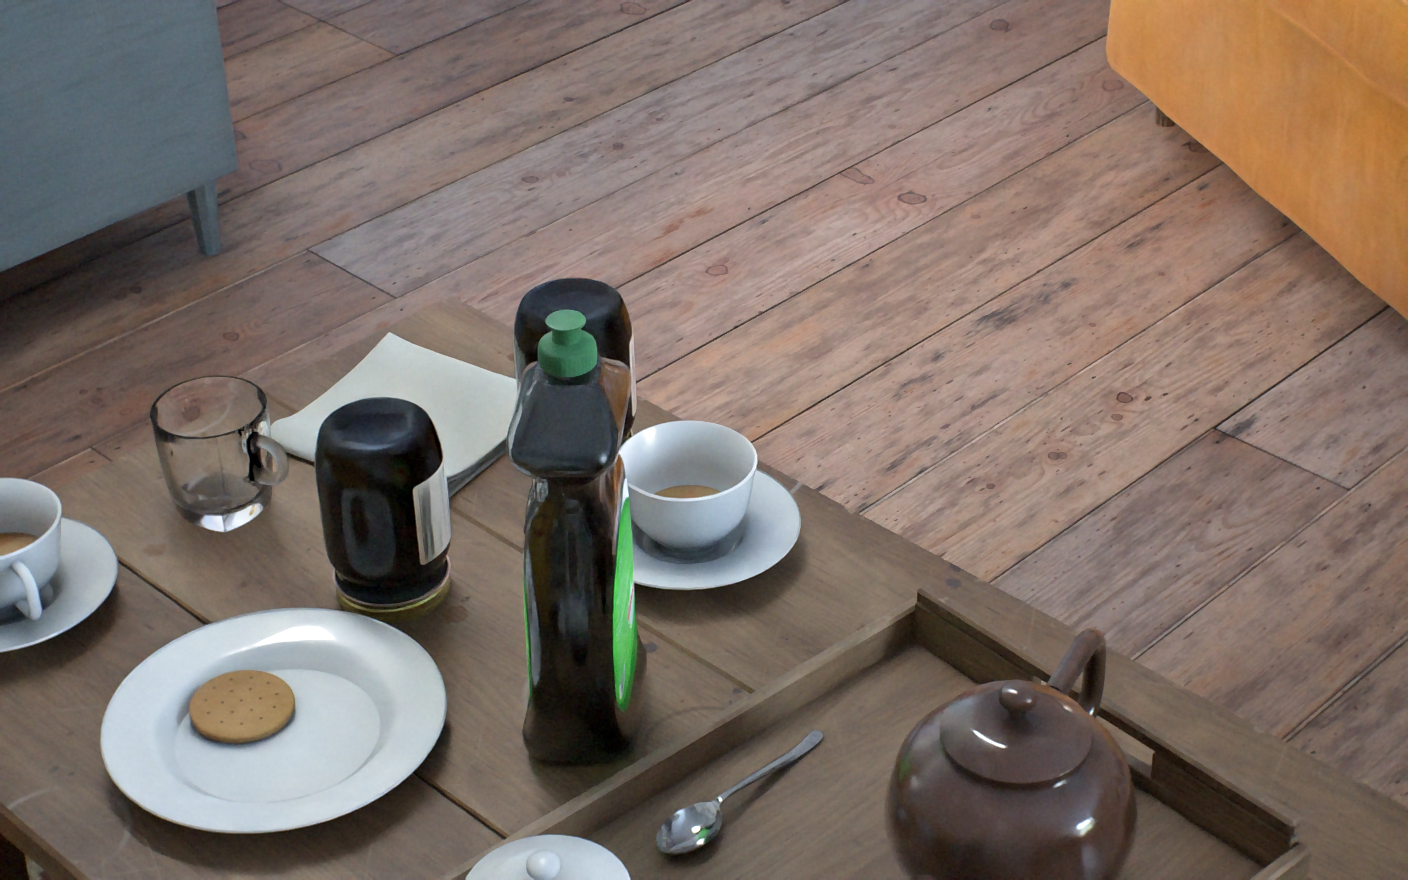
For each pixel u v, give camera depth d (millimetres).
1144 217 2910
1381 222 2566
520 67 3276
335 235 2913
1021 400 2594
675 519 1557
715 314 2749
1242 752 1444
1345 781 1422
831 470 2495
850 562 1603
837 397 2605
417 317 1865
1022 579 2341
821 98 3184
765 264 2837
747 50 3305
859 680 1495
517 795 1426
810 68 3257
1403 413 2560
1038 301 2758
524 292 2796
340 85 3242
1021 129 3102
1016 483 2470
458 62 3292
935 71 3243
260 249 2888
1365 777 2104
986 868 1254
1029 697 1264
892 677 1497
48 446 2558
